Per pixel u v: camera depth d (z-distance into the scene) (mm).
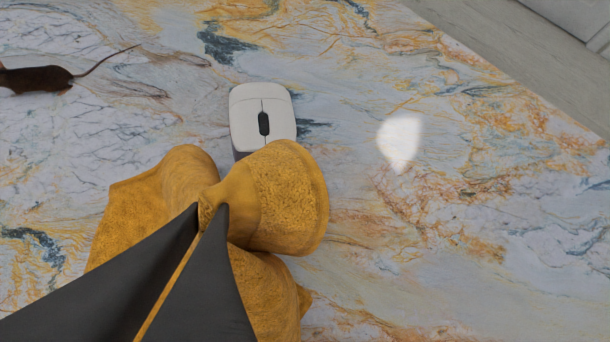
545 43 1859
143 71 446
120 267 108
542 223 413
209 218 154
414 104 467
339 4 531
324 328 343
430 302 363
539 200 425
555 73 1775
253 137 320
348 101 458
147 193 376
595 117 1681
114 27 471
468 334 354
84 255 349
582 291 384
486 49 1798
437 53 509
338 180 410
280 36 493
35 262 342
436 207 408
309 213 190
